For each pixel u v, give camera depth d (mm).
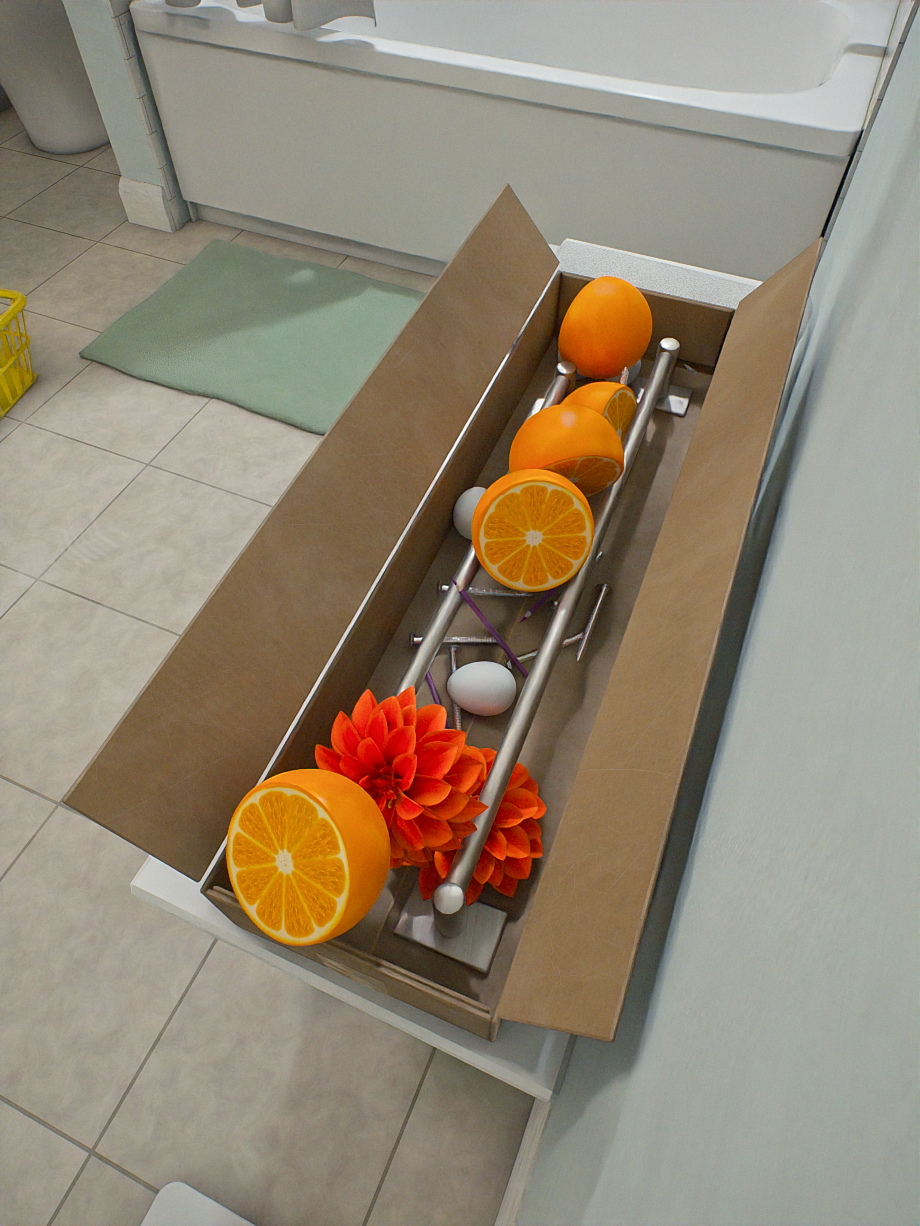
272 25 1579
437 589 710
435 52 1498
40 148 2260
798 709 297
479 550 627
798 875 221
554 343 929
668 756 451
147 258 1932
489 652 687
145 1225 807
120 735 461
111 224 2027
